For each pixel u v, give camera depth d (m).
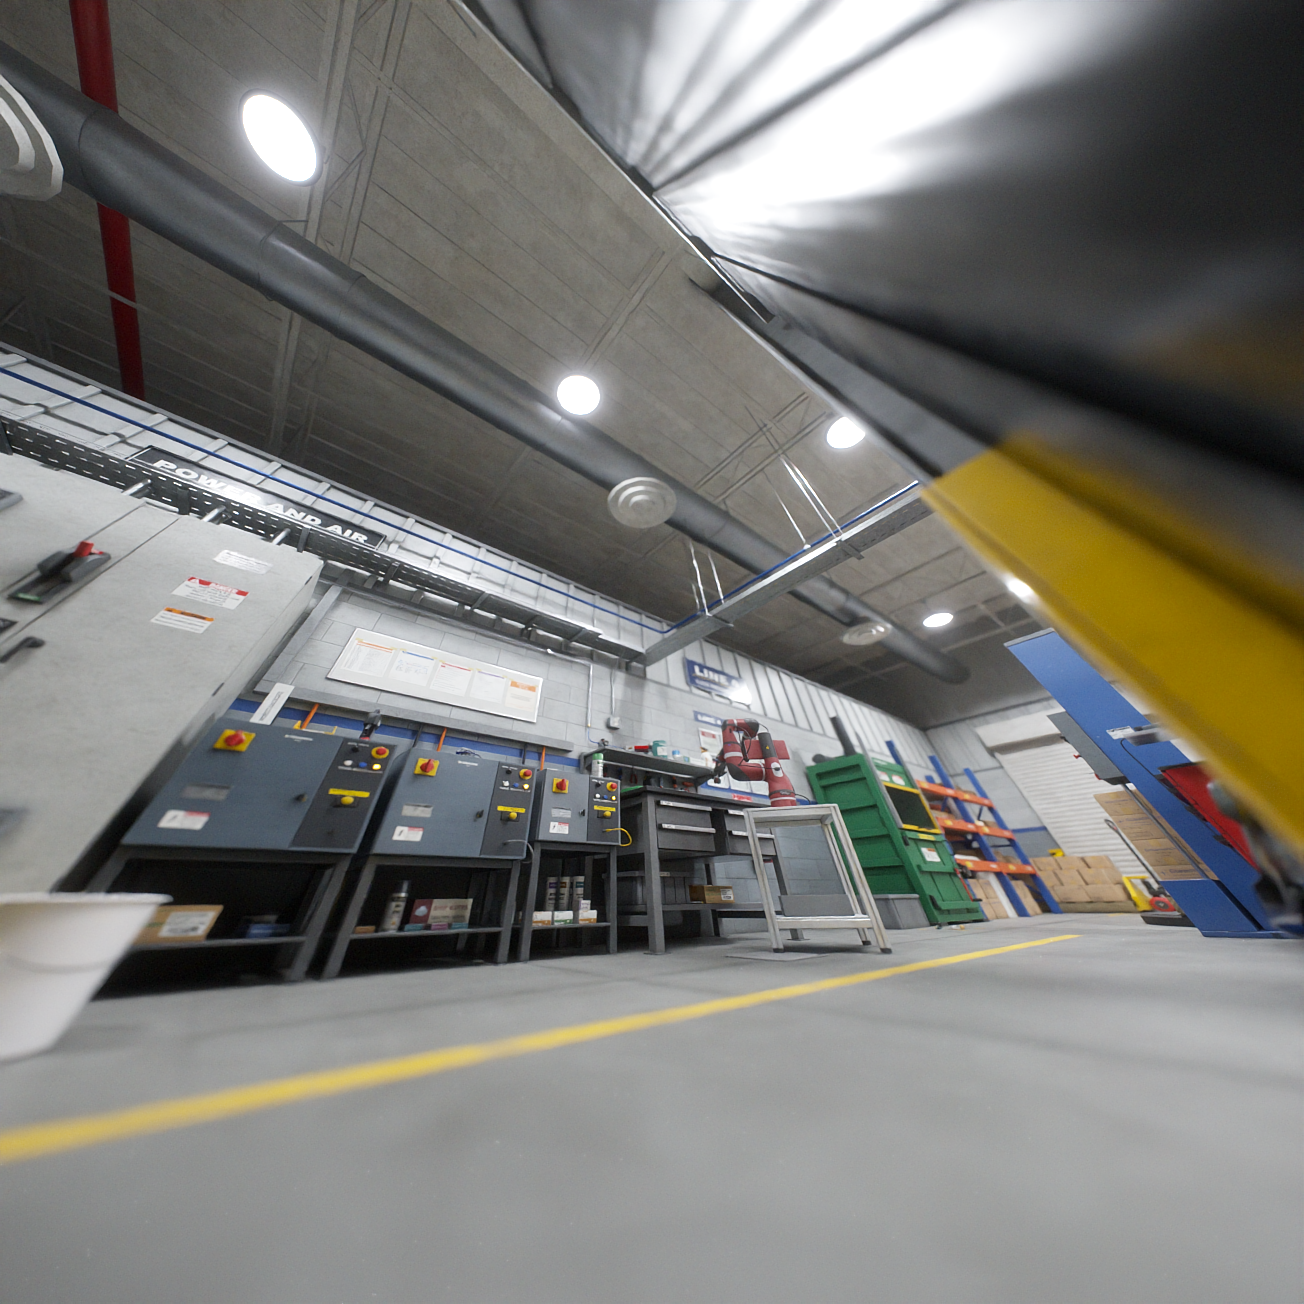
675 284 3.707
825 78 0.328
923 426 1.091
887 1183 0.336
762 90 0.421
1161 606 0.525
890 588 7.454
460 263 3.561
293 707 2.162
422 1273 0.262
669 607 7.824
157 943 1.200
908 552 6.684
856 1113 0.446
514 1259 0.271
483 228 3.380
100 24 2.294
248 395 4.477
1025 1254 0.267
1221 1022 0.732
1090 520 0.622
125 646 1.516
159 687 1.503
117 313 3.382
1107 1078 0.519
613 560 6.609
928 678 8.491
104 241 3.024
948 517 0.795
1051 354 0.390
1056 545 0.640
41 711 1.305
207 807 1.368
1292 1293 0.238
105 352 4.111
